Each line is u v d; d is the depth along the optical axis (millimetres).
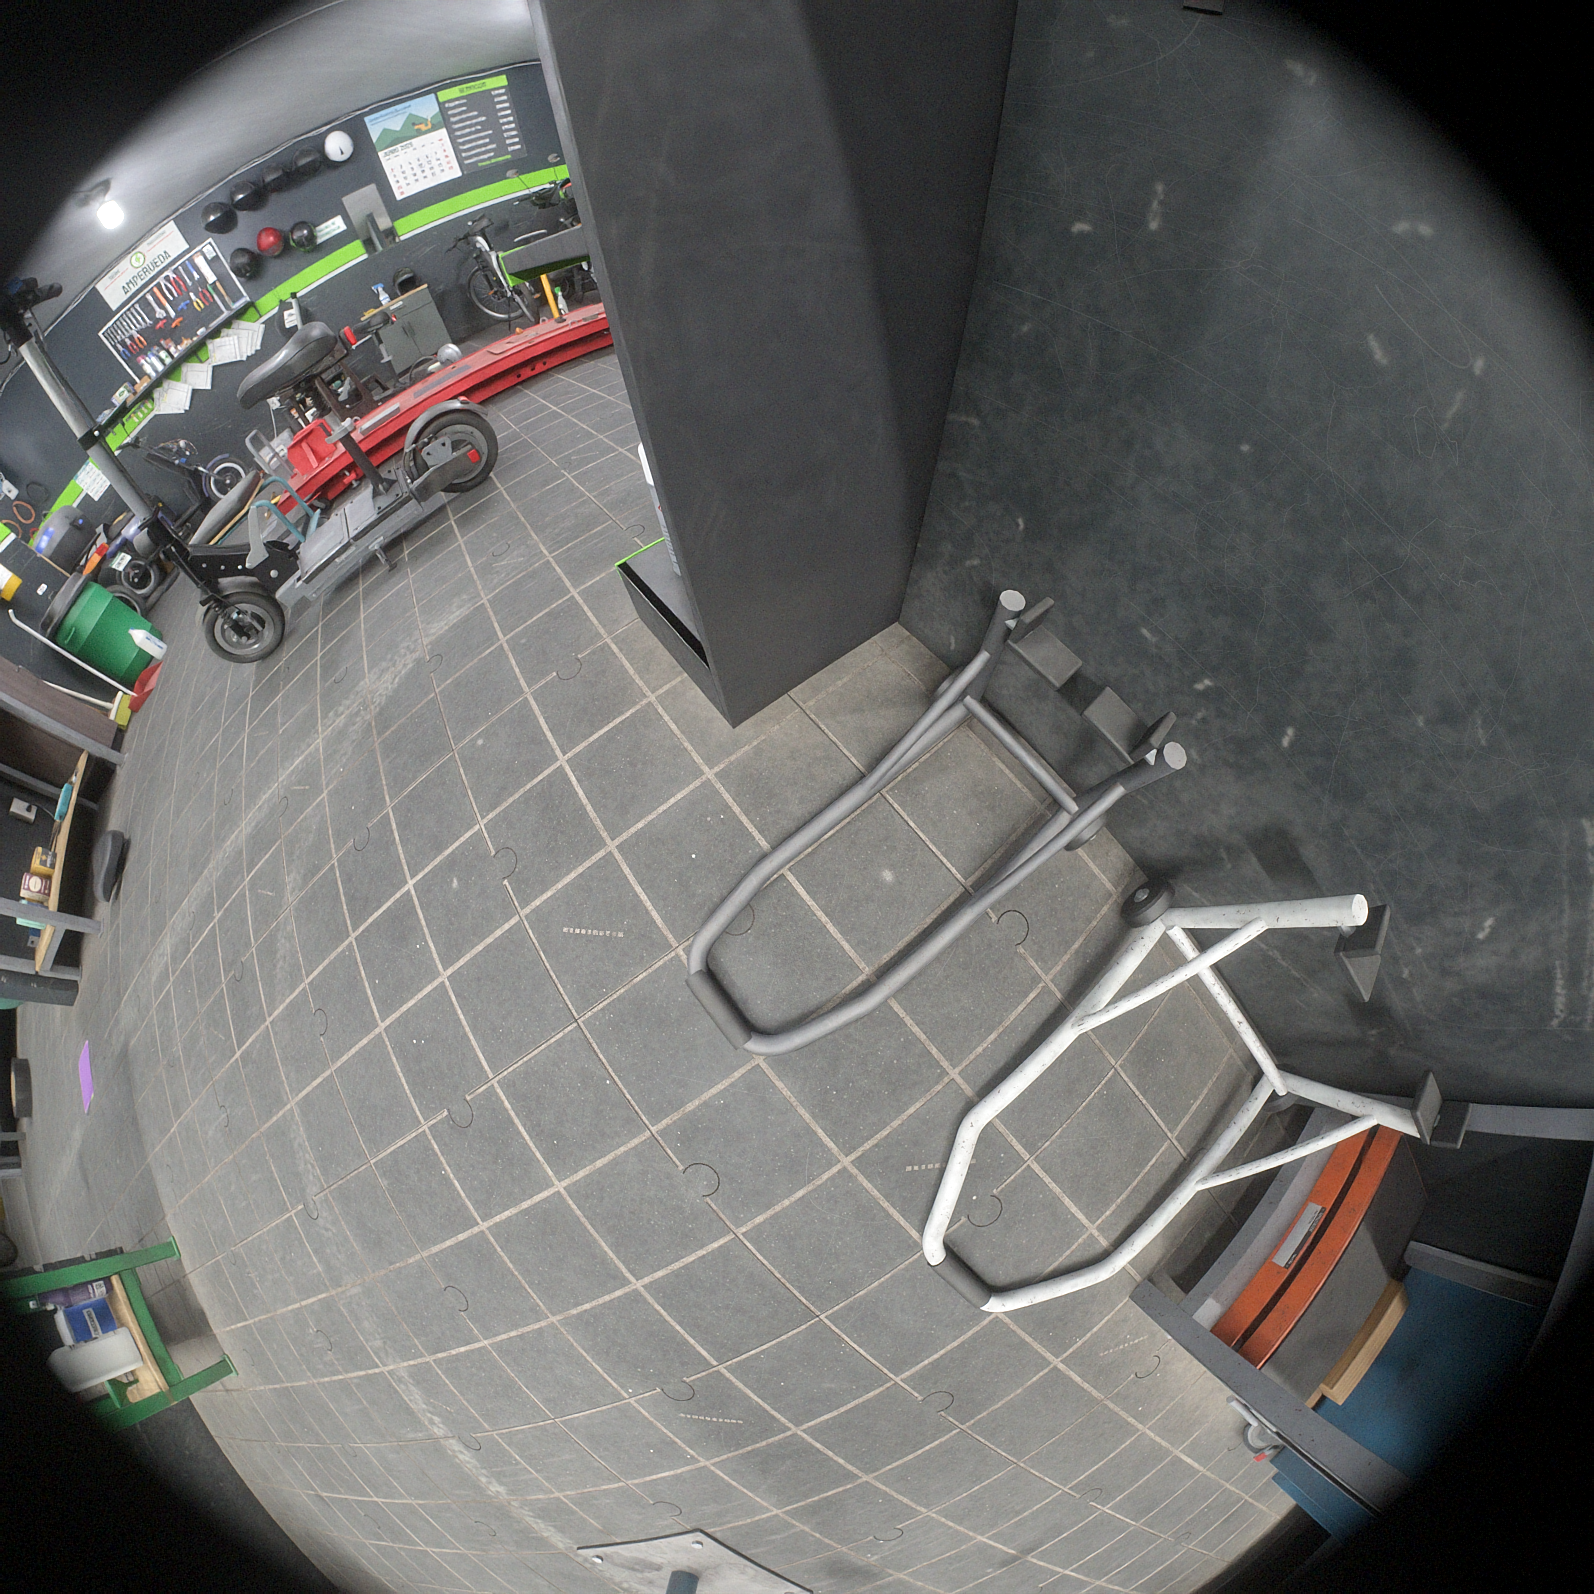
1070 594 390
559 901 535
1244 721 291
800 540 401
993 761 587
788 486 336
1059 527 350
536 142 1164
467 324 2309
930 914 516
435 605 771
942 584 542
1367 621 153
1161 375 181
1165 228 98
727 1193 400
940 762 589
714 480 289
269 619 732
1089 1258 328
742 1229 382
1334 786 228
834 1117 433
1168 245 106
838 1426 248
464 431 808
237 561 559
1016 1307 296
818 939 511
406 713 664
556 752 617
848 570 490
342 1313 250
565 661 679
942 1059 453
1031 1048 448
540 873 549
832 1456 222
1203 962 315
